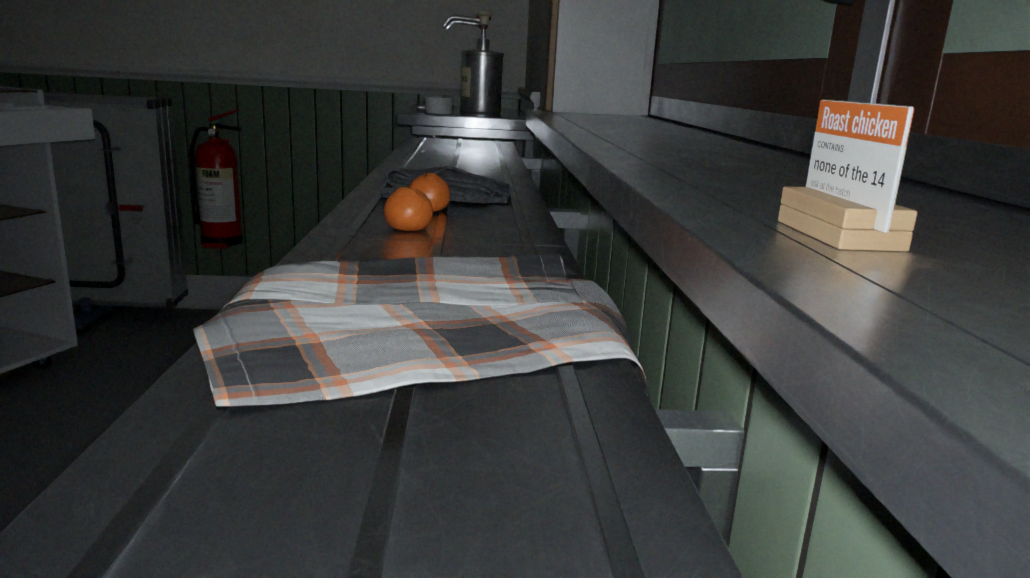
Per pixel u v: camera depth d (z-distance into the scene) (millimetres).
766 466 441
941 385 223
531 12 2543
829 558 362
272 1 2627
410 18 2671
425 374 460
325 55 2692
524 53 2731
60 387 2185
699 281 413
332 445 378
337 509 324
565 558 299
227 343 492
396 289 631
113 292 2697
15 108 1974
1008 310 306
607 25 1711
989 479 181
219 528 306
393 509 322
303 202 2843
